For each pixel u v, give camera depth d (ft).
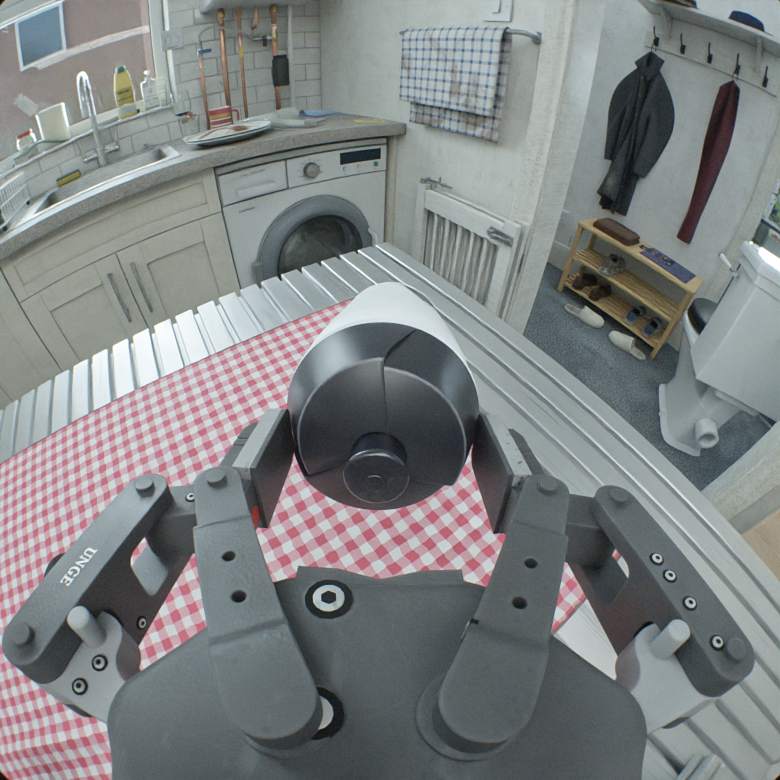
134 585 0.194
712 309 3.982
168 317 3.294
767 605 0.685
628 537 0.212
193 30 2.514
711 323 3.059
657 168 4.411
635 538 0.210
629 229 5.189
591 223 5.479
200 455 1.101
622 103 4.160
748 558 0.826
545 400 1.334
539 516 0.239
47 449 1.042
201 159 2.399
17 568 0.709
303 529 0.964
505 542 0.198
